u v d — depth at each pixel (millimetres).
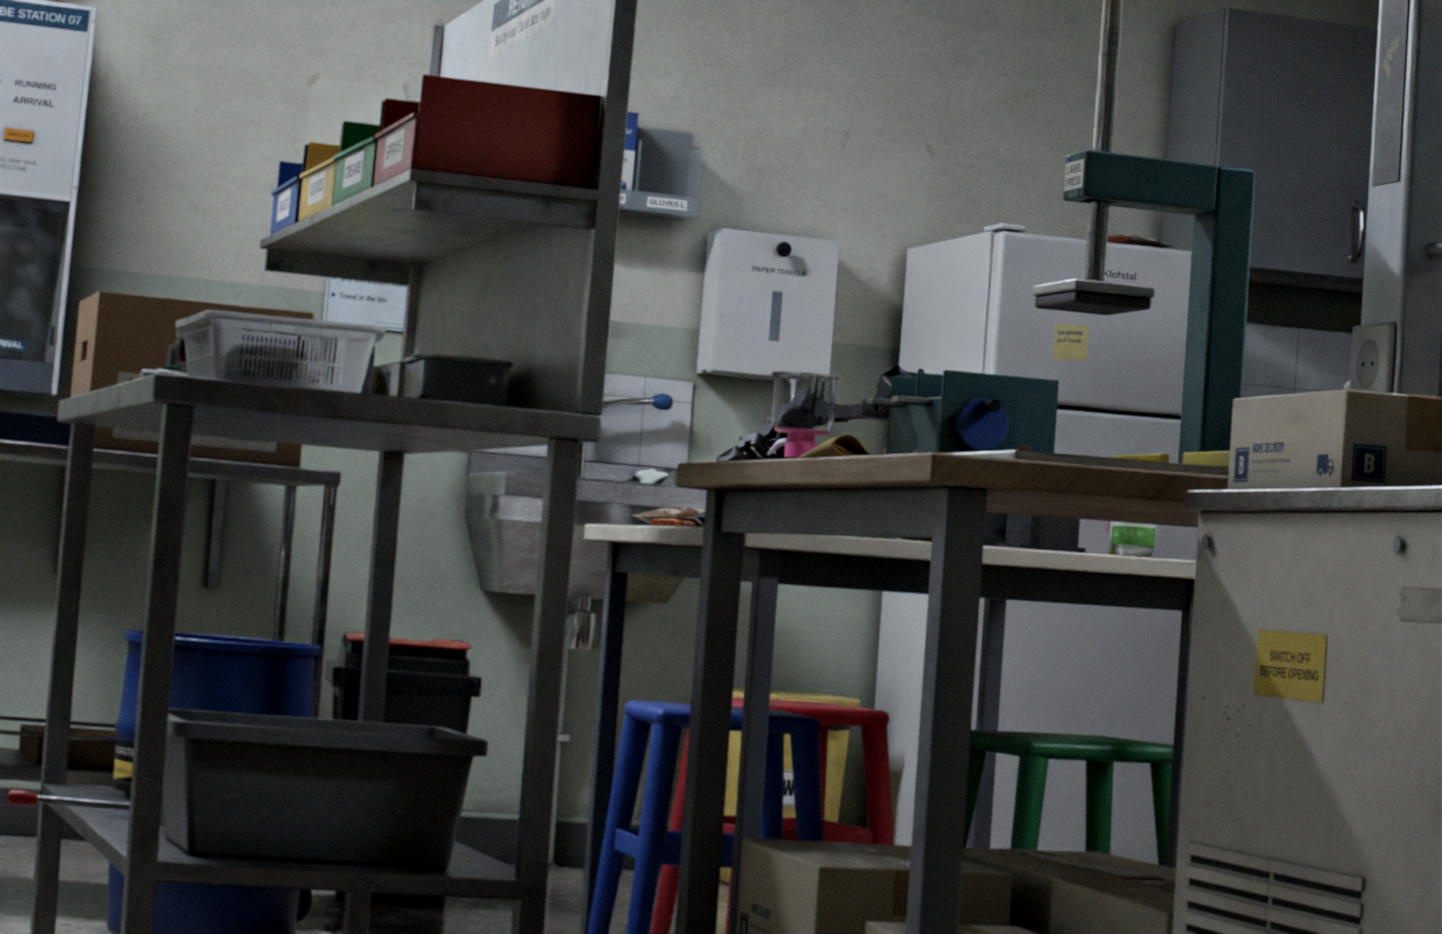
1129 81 8069
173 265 7113
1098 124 3596
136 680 5283
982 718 5899
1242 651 3117
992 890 3686
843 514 3580
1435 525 2810
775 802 5605
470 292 4989
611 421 7461
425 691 6215
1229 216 3619
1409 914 2765
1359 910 2839
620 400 7420
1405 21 3537
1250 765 3072
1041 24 7994
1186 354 3637
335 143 7286
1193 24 8029
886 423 7726
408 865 4184
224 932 5202
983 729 5896
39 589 6917
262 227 7201
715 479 3890
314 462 7188
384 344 7280
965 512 3271
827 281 7574
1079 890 3613
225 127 7192
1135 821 7183
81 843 6815
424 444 4810
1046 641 7150
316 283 7235
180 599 7036
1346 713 2913
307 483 5829
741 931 3900
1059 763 7129
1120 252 7321
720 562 3984
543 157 4276
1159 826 5228
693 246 7590
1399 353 3471
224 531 7092
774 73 7714
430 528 7274
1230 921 3070
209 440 5754
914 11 7869
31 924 4977
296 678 5340
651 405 7503
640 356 7511
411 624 7232
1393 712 2835
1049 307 3588
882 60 7823
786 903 3727
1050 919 3716
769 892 3800
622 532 5484
